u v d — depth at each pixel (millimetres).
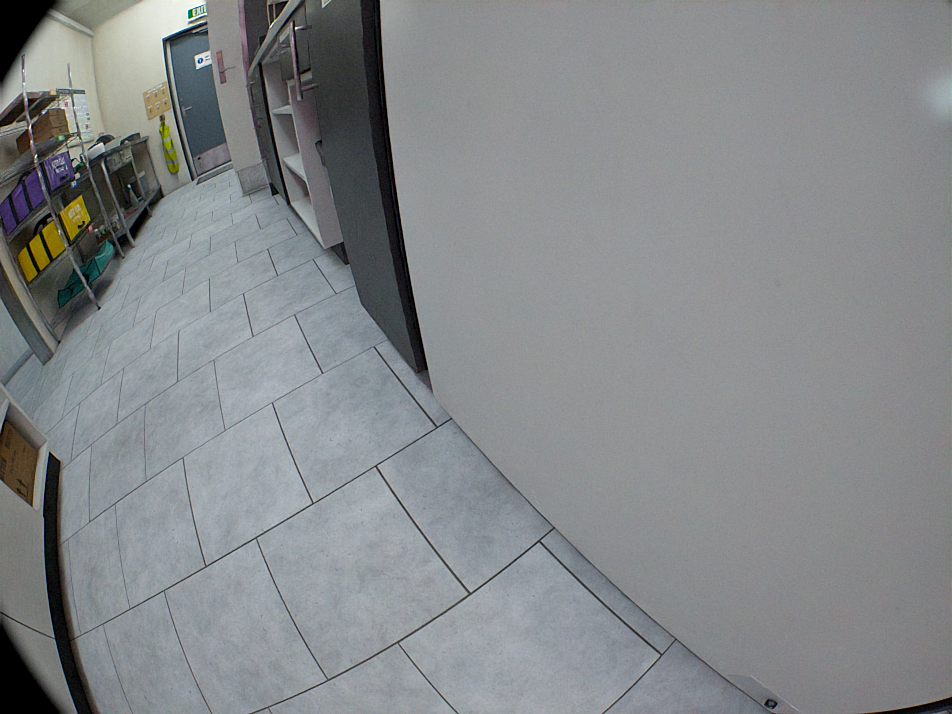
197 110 2561
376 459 712
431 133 316
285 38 521
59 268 1003
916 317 85
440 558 576
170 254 1487
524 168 249
